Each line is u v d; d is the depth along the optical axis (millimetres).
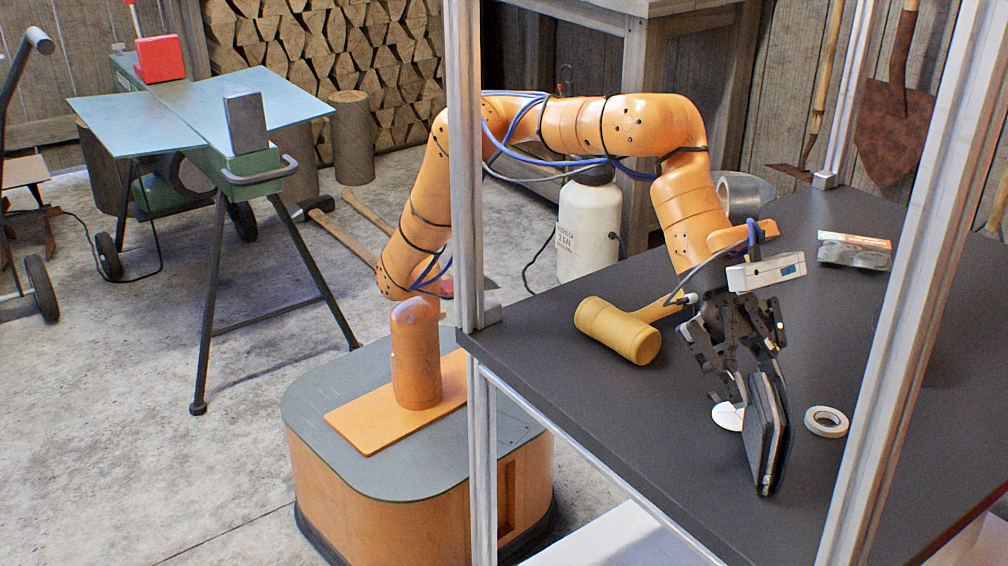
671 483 897
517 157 1061
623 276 1278
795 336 1138
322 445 1572
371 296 2608
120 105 2129
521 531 1696
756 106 2760
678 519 879
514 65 3786
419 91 3554
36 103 3247
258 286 2660
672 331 1148
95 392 2193
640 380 1053
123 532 1781
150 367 2288
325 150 3408
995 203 2068
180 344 2382
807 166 2666
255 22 3049
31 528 1790
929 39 2234
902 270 584
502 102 1166
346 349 2362
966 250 1350
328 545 1686
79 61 3275
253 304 2567
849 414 996
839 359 1092
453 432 1604
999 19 486
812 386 1043
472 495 1308
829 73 2371
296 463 1672
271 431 2060
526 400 1095
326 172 3448
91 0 3213
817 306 1204
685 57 2947
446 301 2583
